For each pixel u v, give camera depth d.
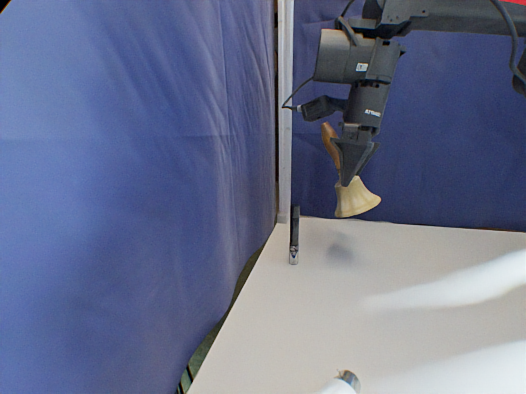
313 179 0.629
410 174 0.558
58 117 0.105
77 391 0.121
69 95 0.110
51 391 0.109
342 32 0.294
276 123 4.376
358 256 0.451
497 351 0.256
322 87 0.542
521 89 0.335
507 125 0.486
